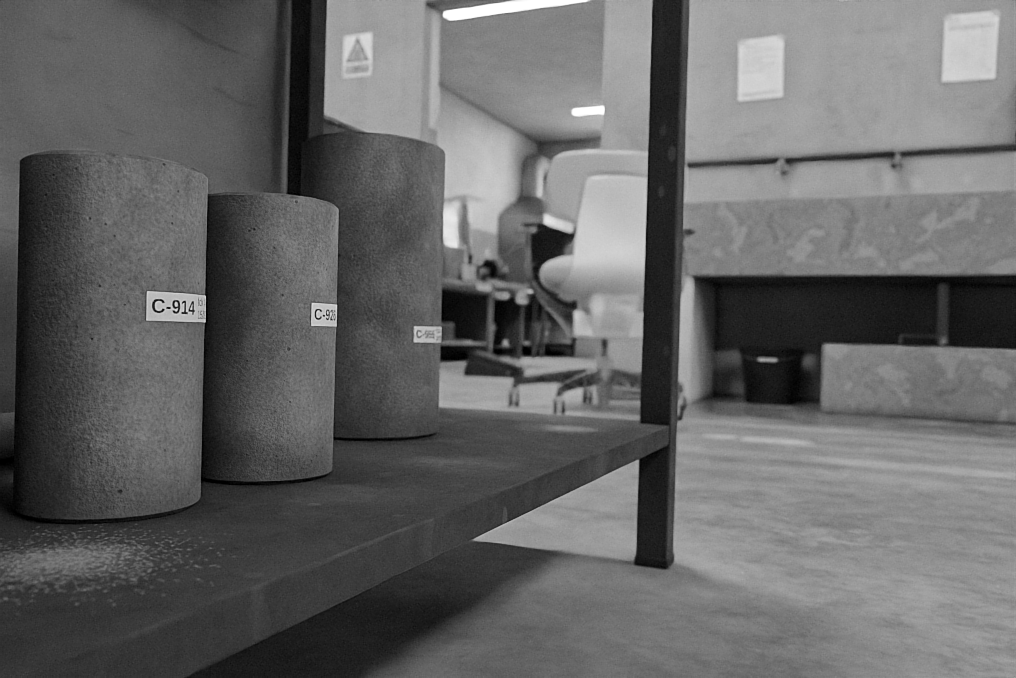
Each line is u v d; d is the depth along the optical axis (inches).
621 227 114.84
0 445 24.76
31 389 17.81
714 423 112.91
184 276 18.84
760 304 161.90
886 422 120.87
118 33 40.77
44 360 17.65
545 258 448.86
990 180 146.27
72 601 12.81
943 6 149.21
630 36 172.32
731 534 49.00
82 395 17.59
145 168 17.99
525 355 442.44
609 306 117.53
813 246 135.78
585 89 351.40
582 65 320.27
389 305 32.30
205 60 46.02
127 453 17.92
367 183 32.01
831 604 36.43
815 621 34.16
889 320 152.74
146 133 42.50
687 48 41.87
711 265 142.37
